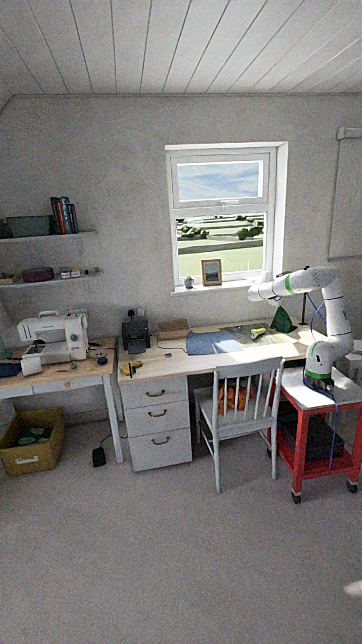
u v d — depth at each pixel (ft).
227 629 4.087
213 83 5.867
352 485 5.802
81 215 6.706
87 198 6.617
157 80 5.574
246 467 6.608
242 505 5.772
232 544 5.115
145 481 6.423
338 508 5.600
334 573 4.626
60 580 4.762
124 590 4.583
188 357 6.415
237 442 7.327
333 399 5.107
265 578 4.619
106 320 7.592
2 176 6.202
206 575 4.705
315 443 5.744
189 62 4.973
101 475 6.642
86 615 4.324
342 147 7.191
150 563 4.914
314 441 5.793
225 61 5.018
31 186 6.352
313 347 5.305
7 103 5.830
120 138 6.359
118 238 7.004
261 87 6.218
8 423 8.029
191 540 5.217
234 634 4.035
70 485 6.443
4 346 7.345
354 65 5.477
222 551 5.020
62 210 6.042
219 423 5.783
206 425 7.971
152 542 5.225
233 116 6.607
